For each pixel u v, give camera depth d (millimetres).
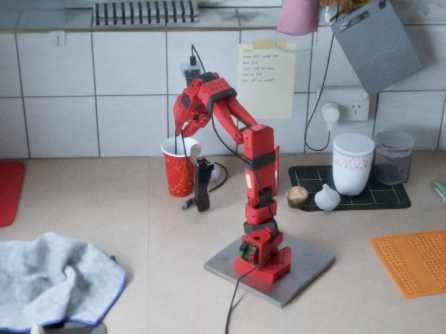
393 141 1832
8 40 1775
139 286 1553
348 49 1779
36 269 1554
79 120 1883
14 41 1778
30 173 1874
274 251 1588
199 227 1713
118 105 1871
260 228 1571
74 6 1869
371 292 1550
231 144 1942
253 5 1898
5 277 1527
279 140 1946
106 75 1833
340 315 1496
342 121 1932
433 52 1861
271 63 1844
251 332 1454
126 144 1922
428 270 1604
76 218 1732
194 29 1791
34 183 1840
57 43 1763
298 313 1498
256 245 1521
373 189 1840
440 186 1835
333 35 1776
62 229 1698
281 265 1570
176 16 1818
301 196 1757
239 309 1504
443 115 1945
